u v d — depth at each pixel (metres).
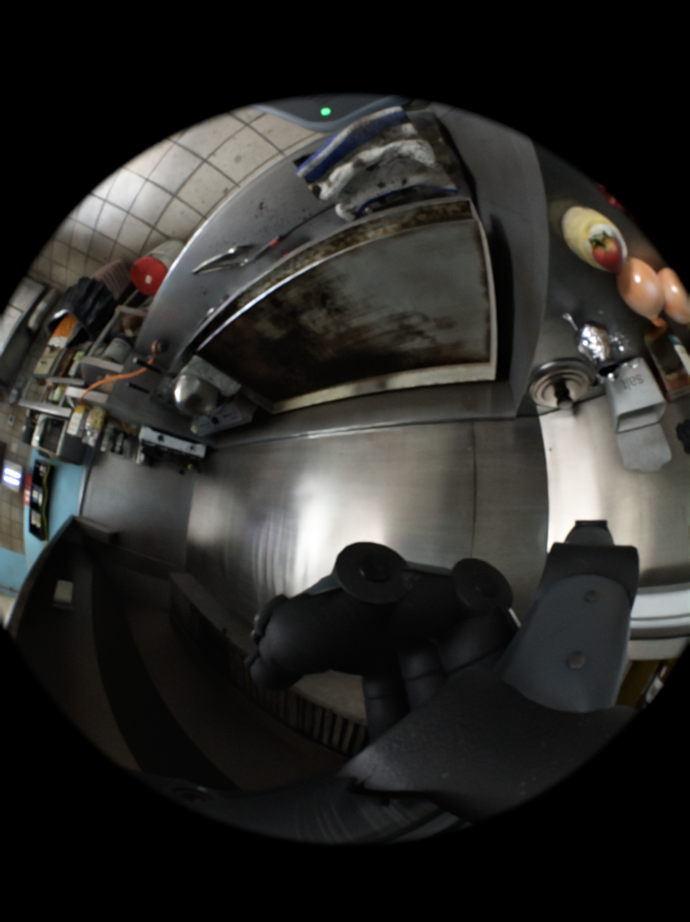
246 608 0.731
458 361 0.509
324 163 0.101
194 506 1.138
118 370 0.578
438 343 0.463
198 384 0.595
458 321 0.379
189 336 0.549
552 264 0.097
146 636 0.593
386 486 0.593
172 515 1.102
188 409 0.628
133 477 0.998
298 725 0.351
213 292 0.449
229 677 0.580
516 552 0.392
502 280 0.274
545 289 0.138
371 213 0.213
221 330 0.456
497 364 0.495
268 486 0.821
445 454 0.536
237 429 1.031
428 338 0.454
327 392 0.726
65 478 0.658
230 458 1.023
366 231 0.226
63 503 0.622
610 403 0.206
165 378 0.587
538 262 0.117
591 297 0.099
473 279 0.263
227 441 1.056
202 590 0.870
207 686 0.485
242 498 0.889
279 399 0.847
